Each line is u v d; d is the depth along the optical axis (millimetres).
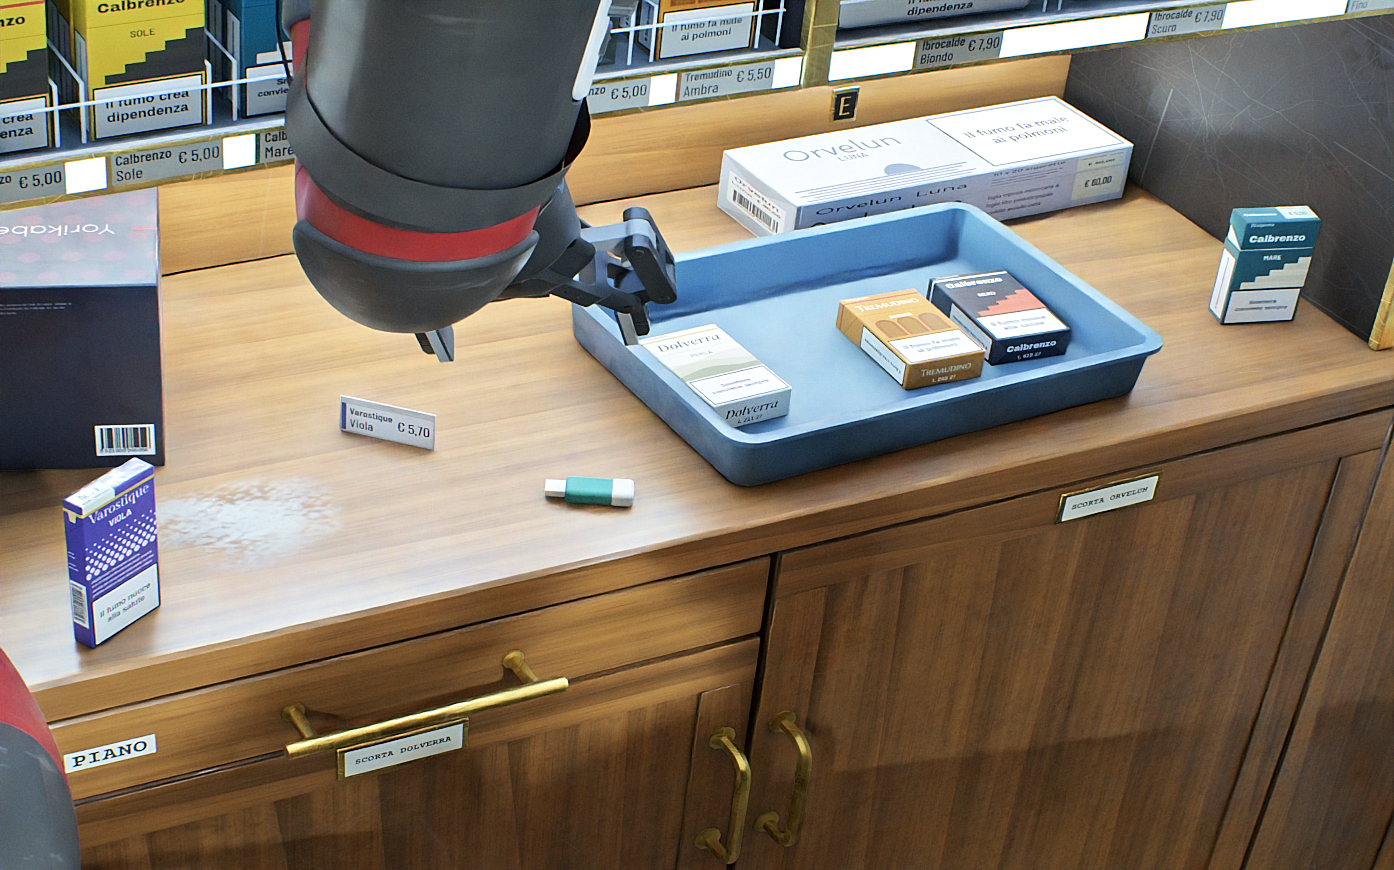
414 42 725
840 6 1294
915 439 1489
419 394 1501
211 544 1351
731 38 1268
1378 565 1764
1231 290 1646
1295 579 1728
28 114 1102
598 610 1401
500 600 1355
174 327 1544
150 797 1322
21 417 1371
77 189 1112
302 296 1590
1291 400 1590
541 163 813
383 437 1454
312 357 1527
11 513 1359
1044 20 1333
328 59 762
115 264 1347
